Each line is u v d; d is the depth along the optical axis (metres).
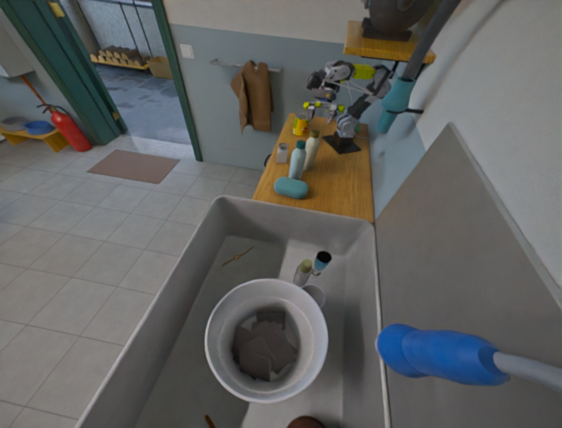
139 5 3.456
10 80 2.074
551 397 0.235
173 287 0.688
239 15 1.372
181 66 1.671
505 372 0.150
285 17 1.337
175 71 1.692
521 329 0.273
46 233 1.709
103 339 1.274
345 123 1.087
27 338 1.265
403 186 0.672
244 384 0.608
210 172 2.280
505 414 0.273
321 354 0.562
